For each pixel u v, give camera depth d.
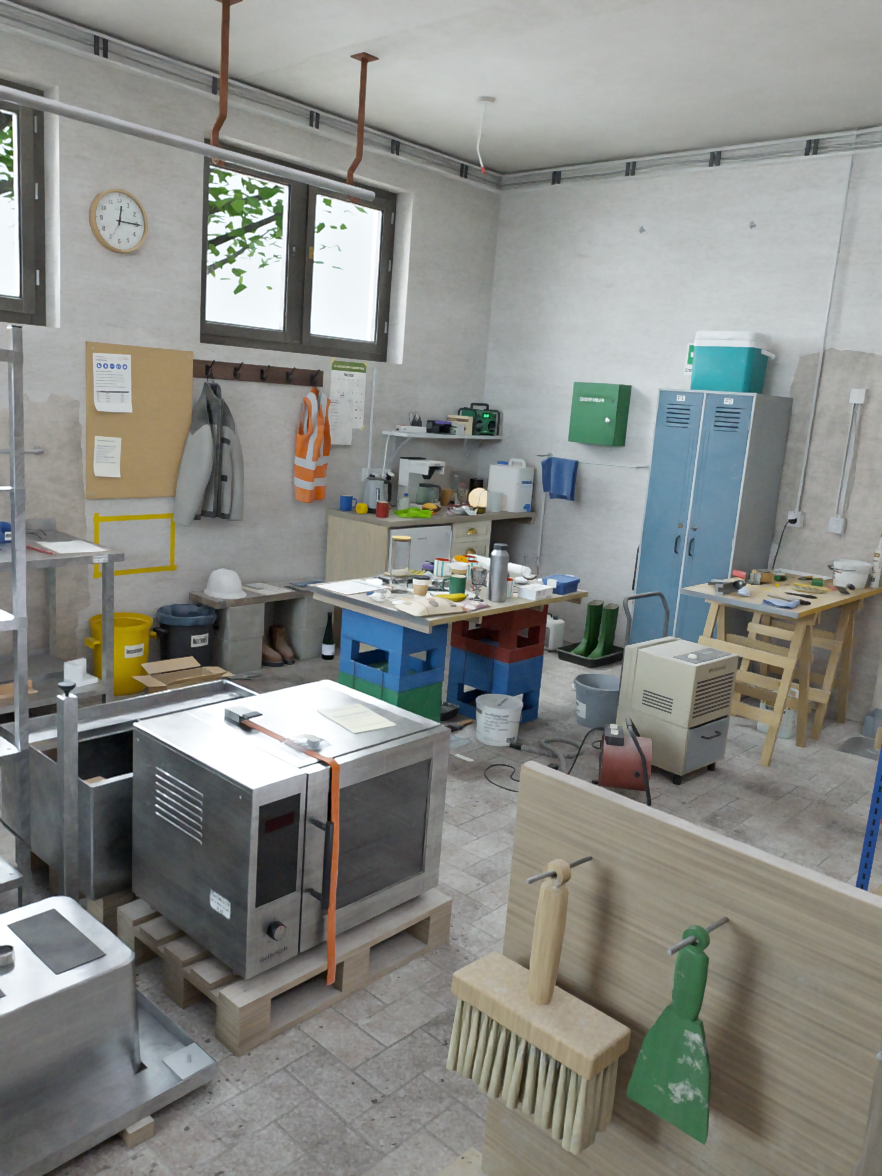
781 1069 0.850
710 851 0.876
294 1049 2.403
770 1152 0.866
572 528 6.615
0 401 4.478
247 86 5.044
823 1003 0.816
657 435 5.526
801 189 5.319
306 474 5.824
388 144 5.897
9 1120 1.995
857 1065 0.802
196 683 4.775
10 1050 1.972
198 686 3.621
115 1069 2.174
